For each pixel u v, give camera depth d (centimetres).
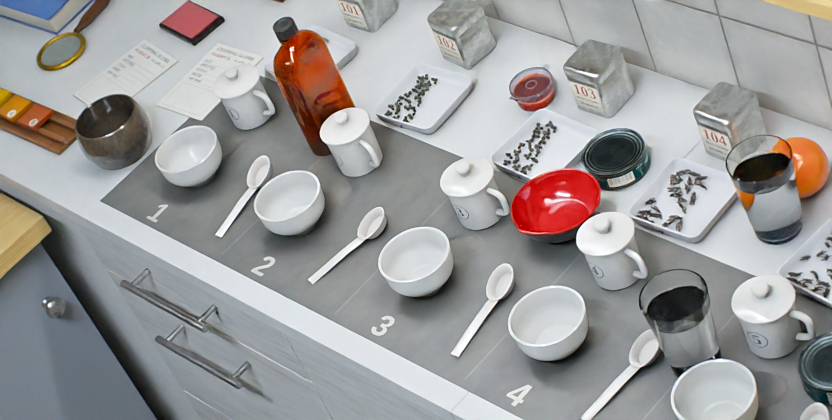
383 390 255.2
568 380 233.7
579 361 235.3
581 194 252.9
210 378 309.8
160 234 278.8
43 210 312.1
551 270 247.6
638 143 254.2
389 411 259.5
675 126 258.7
